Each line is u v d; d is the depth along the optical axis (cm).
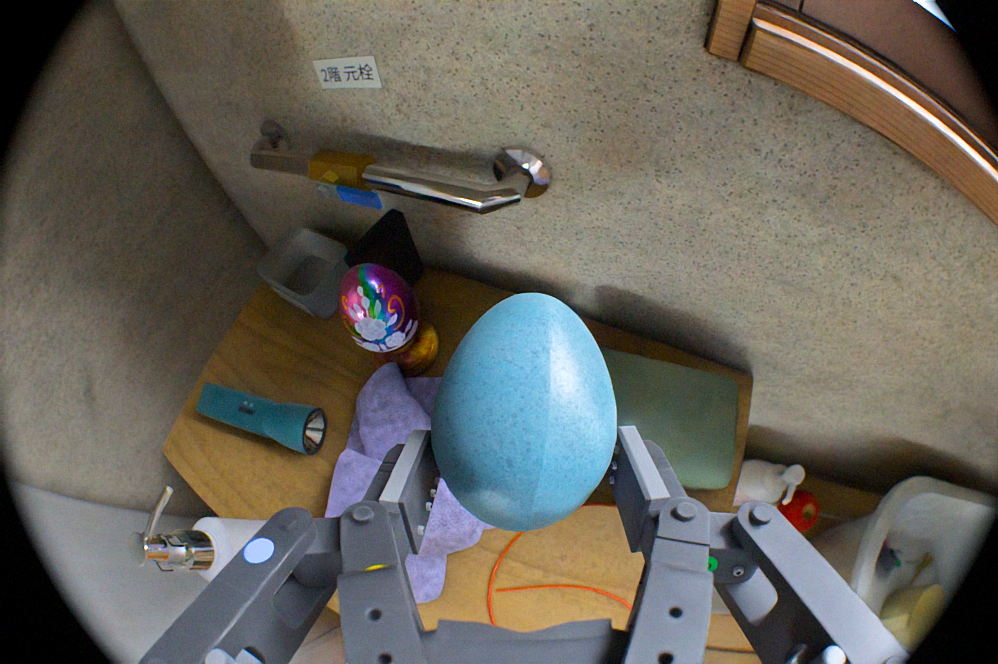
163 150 35.8
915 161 10.5
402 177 24.8
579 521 27.6
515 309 10.7
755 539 5.6
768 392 36.3
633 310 35.0
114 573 22.6
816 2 10.6
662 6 12.4
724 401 26.2
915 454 30.6
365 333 26.4
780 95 13.1
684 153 19.1
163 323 45.3
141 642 16.3
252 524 19.6
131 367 39.8
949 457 26.3
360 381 34.8
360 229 43.2
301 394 34.2
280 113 29.0
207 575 14.3
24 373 19.8
